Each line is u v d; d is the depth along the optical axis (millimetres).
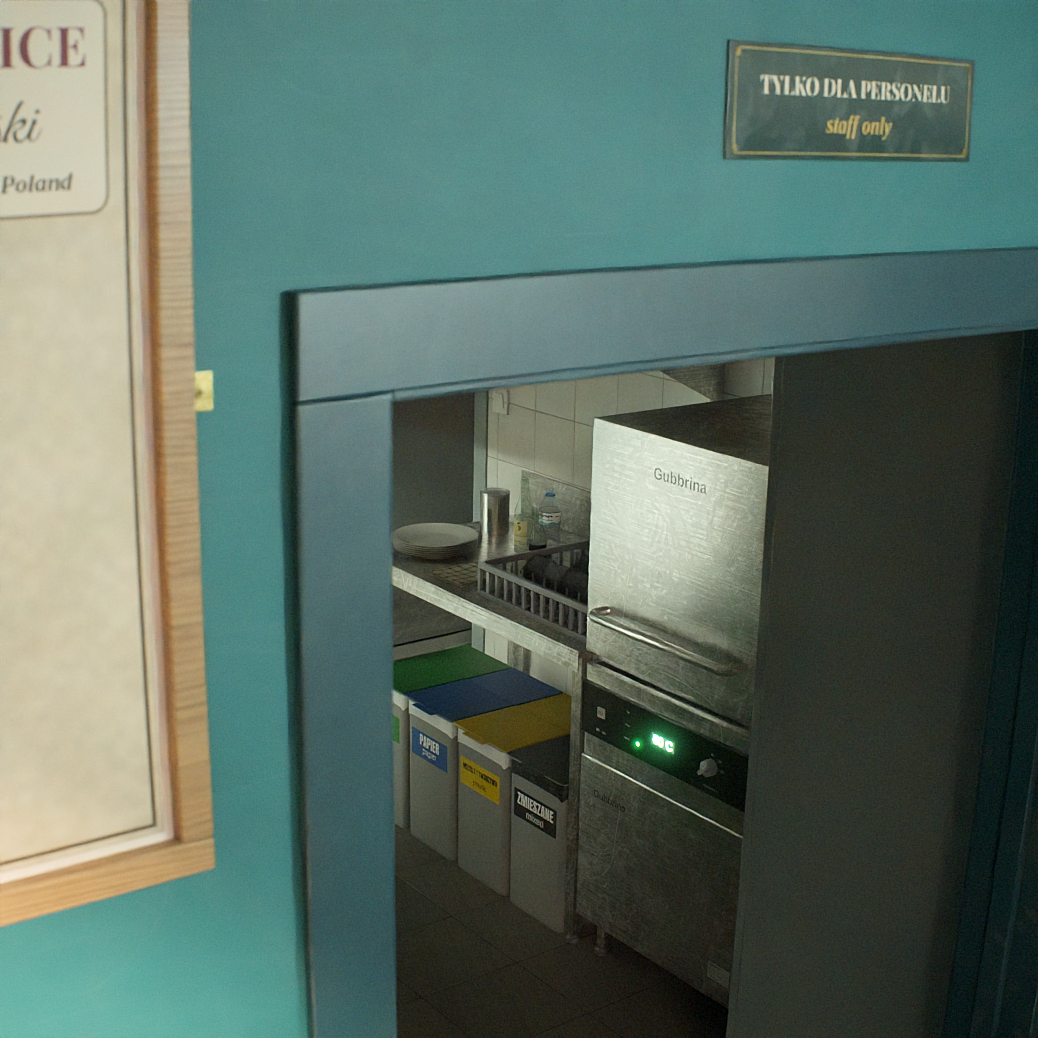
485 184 1036
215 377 949
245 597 997
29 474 881
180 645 953
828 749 2140
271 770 1038
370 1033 1126
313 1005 1089
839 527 2067
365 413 1006
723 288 1171
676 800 3749
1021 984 1769
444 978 4039
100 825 958
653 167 1120
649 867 3870
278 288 962
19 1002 959
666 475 3613
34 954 958
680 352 1159
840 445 2045
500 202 1047
